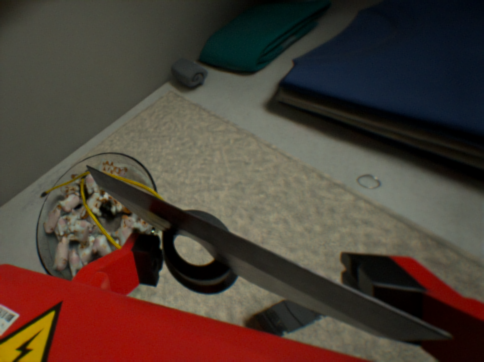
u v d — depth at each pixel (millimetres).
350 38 348
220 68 527
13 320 59
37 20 408
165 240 106
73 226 371
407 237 226
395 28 315
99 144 579
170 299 296
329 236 256
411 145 259
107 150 548
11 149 550
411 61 276
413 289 53
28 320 58
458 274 199
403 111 246
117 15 457
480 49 248
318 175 296
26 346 50
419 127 242
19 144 551
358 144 298
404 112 245
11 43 414
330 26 439
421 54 274
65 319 56
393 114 258
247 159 358
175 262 99
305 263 252
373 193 262
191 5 506
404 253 221
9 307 64
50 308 60
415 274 56
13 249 510
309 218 274
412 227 228
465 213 219
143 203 83
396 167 265
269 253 52
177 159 427
